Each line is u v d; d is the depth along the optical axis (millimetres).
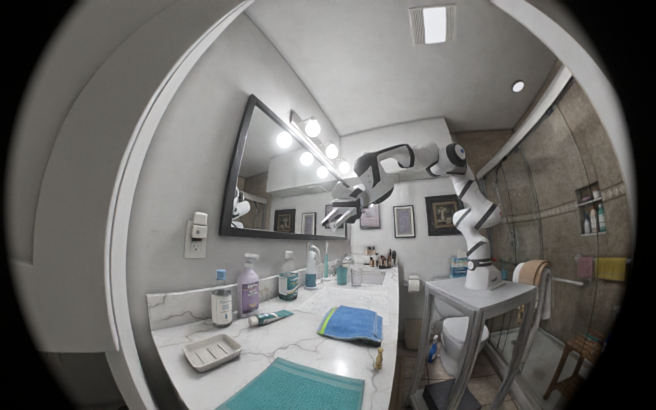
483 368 527
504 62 470
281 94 840
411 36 622
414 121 1423
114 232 64
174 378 123
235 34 491
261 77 683
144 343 188
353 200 457
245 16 516
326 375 216
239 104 570
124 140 58
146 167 280
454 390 256
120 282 99
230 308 382
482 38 415
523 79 476
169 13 51
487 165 1038
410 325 1306
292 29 664
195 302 350
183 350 187
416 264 1464
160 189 318
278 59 811
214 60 430
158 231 306
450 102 1072
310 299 659
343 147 1785
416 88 1034
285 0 473
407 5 431
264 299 597
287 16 575
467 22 373
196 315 341
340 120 1554
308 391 175
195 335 273
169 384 185
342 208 474
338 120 1556
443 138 1250
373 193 530
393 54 787
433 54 697
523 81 491
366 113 1424
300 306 577
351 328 373
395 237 1606
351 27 644
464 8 299
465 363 278
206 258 429
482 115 1074
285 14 561
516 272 551
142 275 246
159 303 257
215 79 452
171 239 337
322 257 1164
